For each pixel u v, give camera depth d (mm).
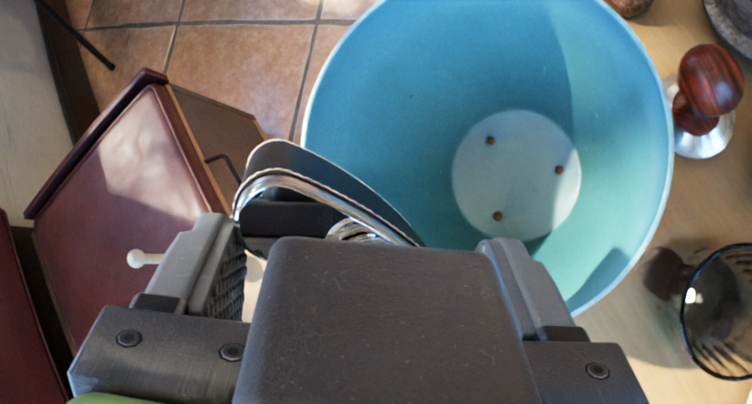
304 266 74
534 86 353
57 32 1590
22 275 912
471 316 67
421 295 70
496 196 375
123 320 92
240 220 139
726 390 307
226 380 83
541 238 360
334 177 181
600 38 277
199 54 1429
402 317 66
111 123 962
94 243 916
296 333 61
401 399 54
